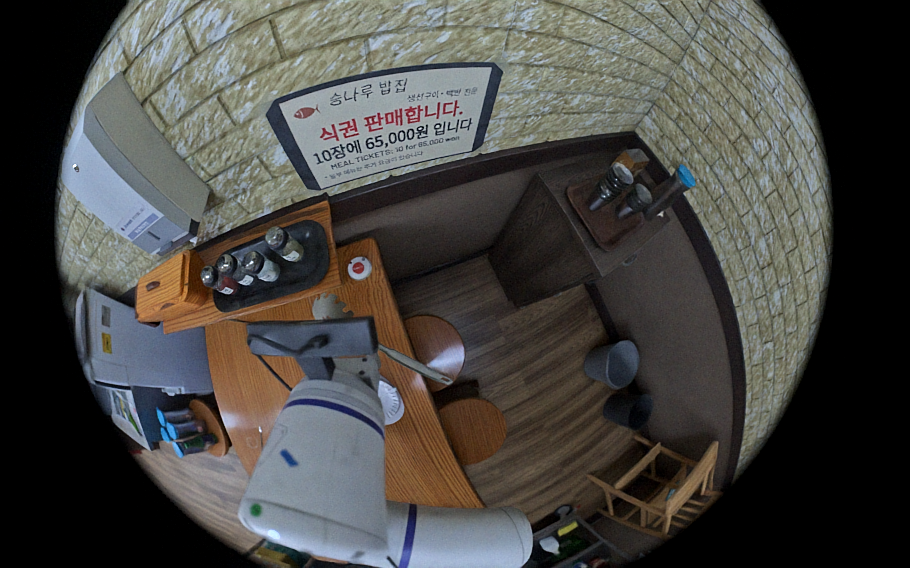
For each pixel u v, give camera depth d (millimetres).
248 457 246
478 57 301
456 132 438
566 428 871
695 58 293
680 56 338
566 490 615
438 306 1225
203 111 172
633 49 323
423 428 391
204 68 128
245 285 327
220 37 113
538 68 351
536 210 748
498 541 56
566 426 878
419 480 313
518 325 1189
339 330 156
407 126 380
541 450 810
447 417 616
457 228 887
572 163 768
